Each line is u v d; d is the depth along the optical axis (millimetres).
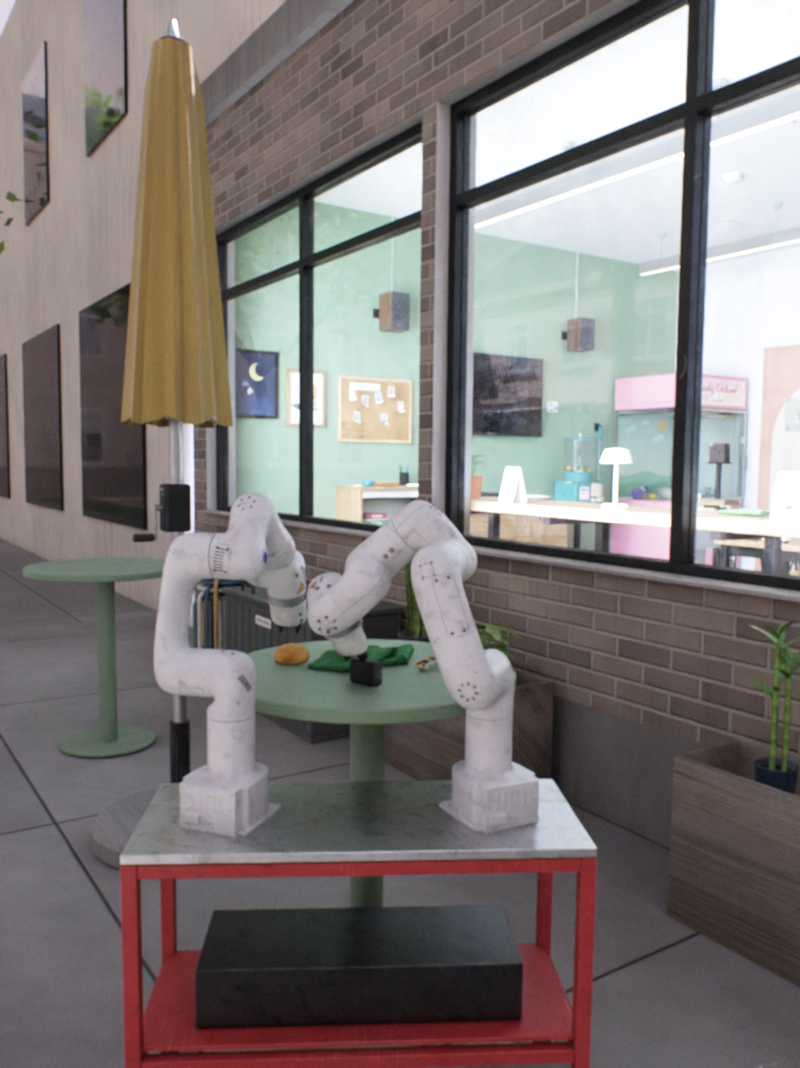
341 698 1560
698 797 2120
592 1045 1717
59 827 2709
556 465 7619
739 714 2385
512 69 3136
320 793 1588
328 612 1505
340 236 6298
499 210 5455
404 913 1594
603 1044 1720
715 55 3882
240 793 1408
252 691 1454
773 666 2293
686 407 2573
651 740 2647
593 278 7689
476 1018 1443
